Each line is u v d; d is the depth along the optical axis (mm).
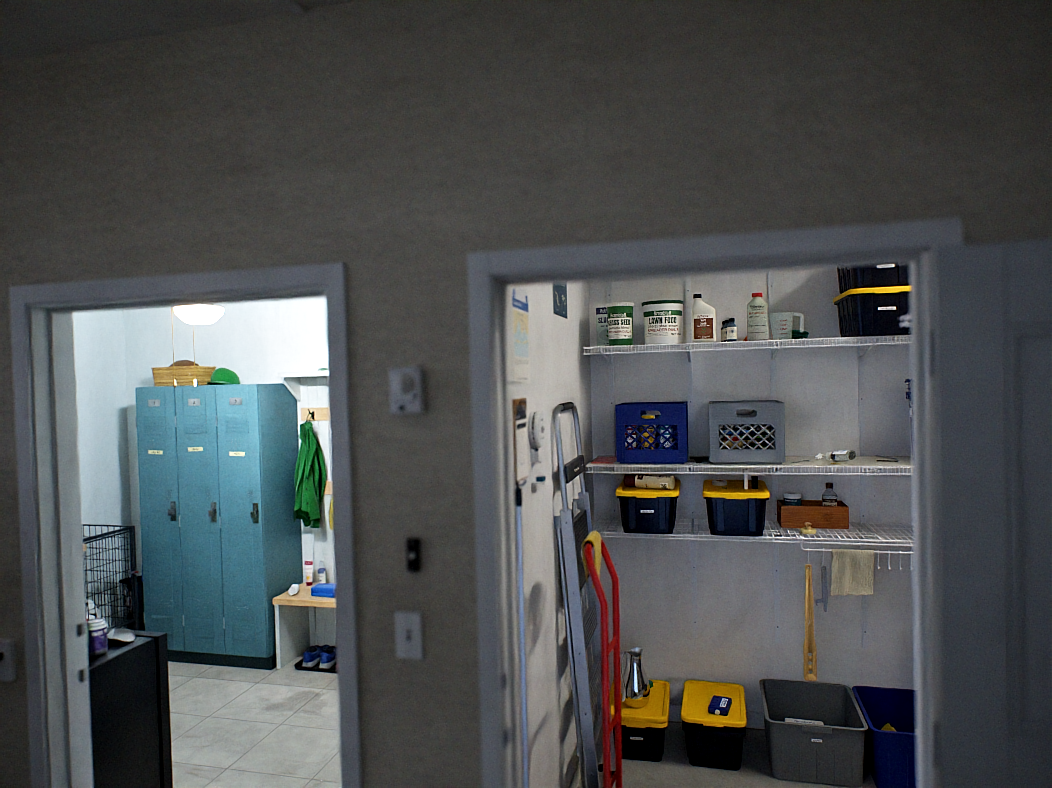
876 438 3524
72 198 1991
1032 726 1377
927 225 1458
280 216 1833
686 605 3775
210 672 4613
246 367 5072
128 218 1947
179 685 4425
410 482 1766
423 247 1739
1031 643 1379
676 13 1577
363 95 1766
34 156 2019
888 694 3506
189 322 3570
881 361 3508
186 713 4043
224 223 1874
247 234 1858
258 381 5051
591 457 3831
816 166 1516
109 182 1959
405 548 1775
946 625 1423
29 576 2054
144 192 1932
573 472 2987
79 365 4937
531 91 1662
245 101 1848
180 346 5201
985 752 1405
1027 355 1366
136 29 1873
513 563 1775
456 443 1734
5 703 2104
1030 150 1418
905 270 3069
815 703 3588
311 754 3560
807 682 3604
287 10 1798
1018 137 1423
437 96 1719
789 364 3613
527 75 1663
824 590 3258
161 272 1926
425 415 1751
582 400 3591
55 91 1994
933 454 1478
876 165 1487
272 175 1835
